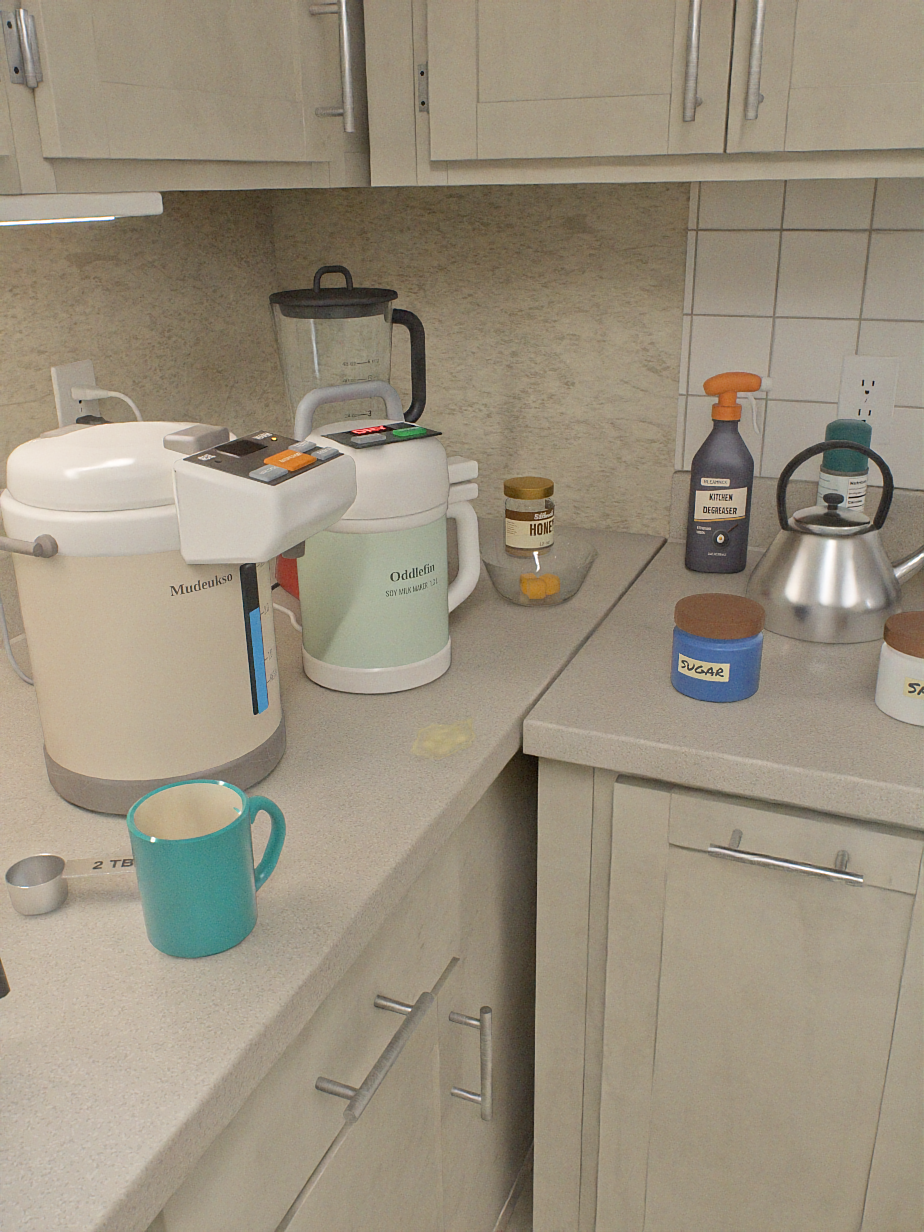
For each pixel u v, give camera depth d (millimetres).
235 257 1611
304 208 1659
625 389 1562
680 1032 1168
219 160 1040
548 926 1204
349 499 883
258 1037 681
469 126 1198
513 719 1073
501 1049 1345
